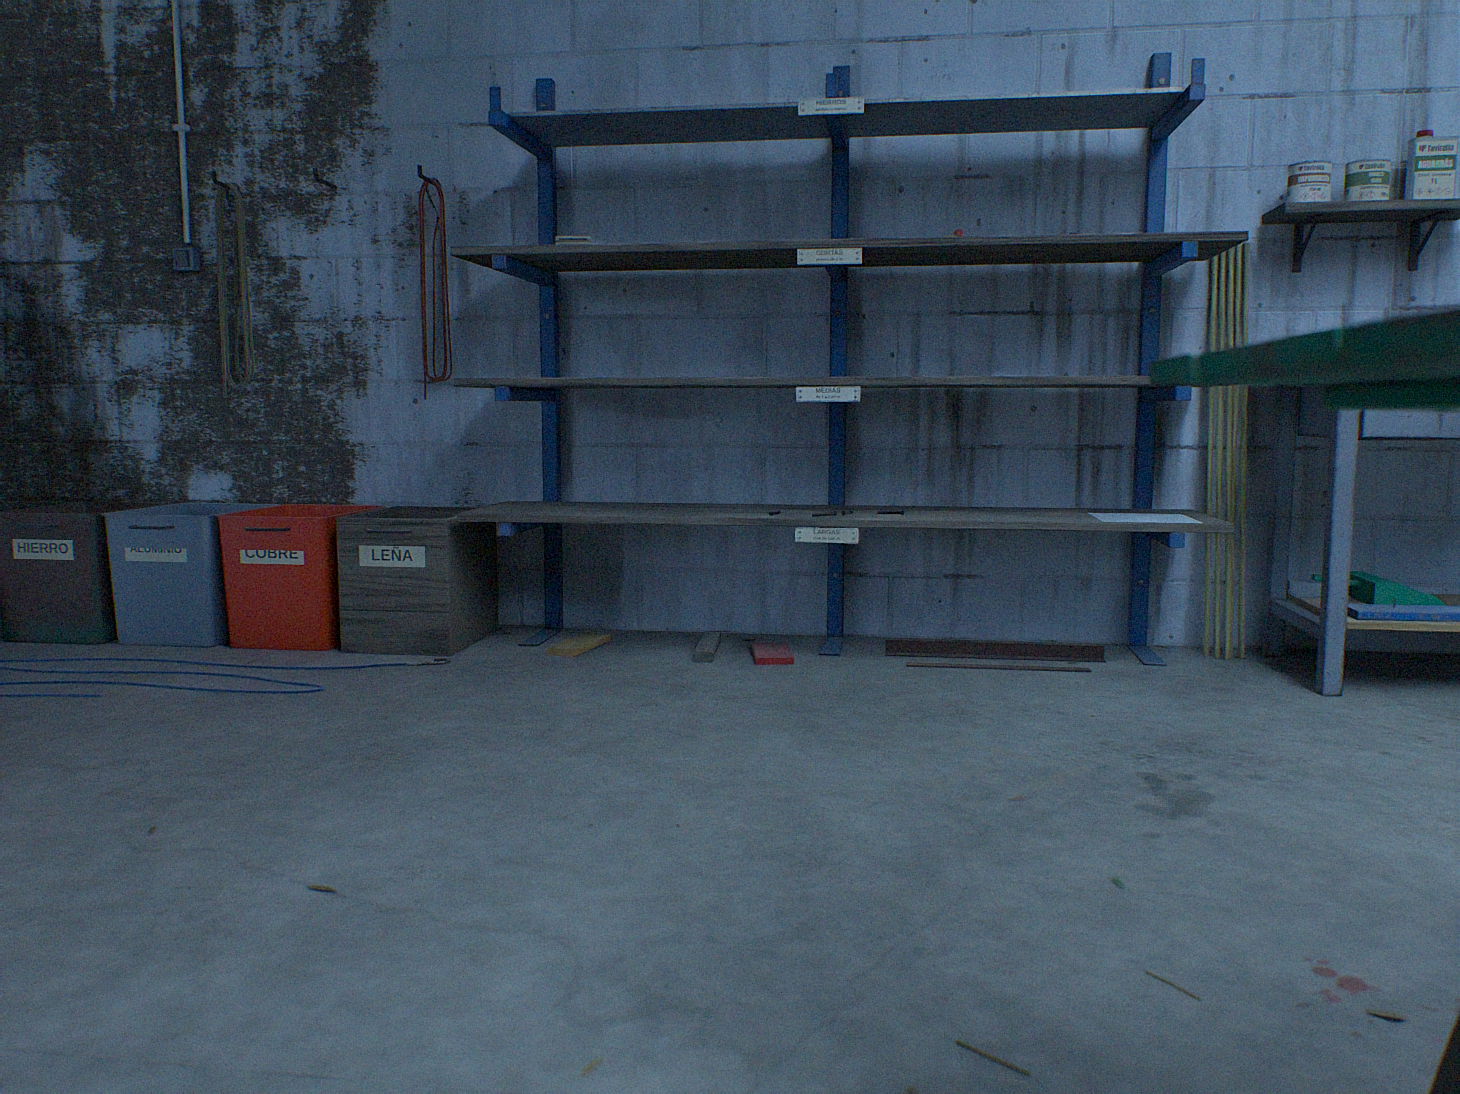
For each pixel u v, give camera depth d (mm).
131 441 4082
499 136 3770
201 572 3576
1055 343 3594
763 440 3758
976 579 3709
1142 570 3588
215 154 3919
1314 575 3322
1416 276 3425
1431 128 3375
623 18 3671
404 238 3855
